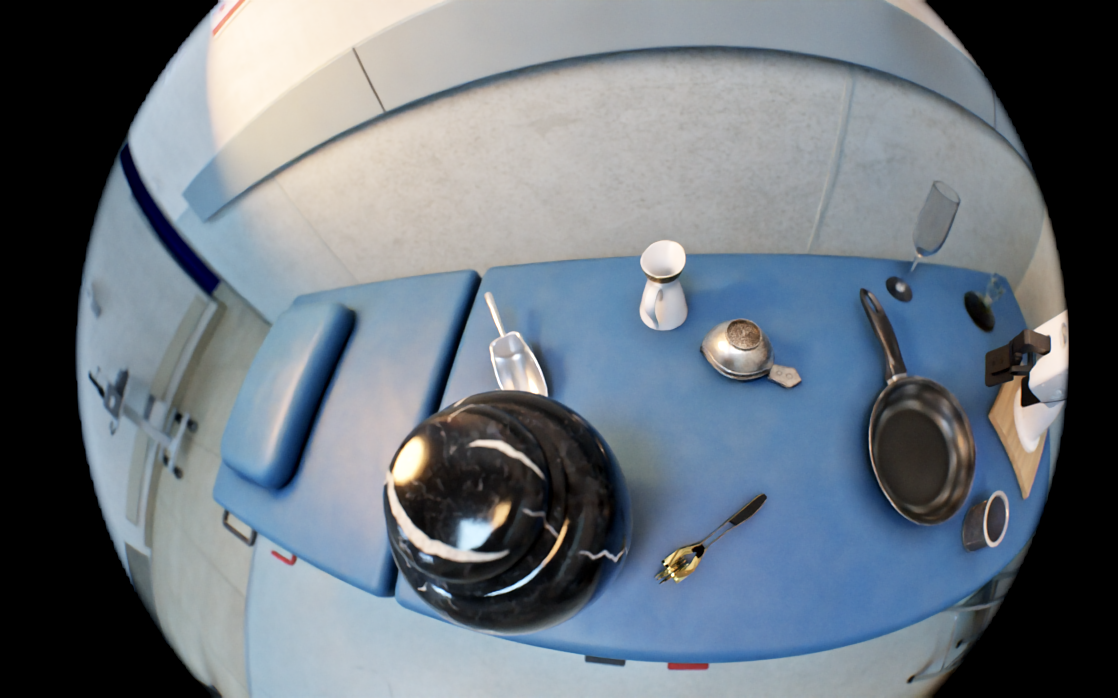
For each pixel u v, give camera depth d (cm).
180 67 24.3
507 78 47.8
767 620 29.9
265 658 77.6
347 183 66.9
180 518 123.5
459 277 69.9
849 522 32.9
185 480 138.8
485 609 18.2
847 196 54.6
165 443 138.0
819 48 32.5
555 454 21.7
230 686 61.2
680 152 56.0
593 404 49.1
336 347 64.7
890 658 49.2
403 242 82.2
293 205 71.7
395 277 94.1
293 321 66.8
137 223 121.5
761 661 64.3
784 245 68.6
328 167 62.9
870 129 41.7
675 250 47.4
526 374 53.7
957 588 21.2
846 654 56.7
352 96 47.4
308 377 58.2
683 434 44.1
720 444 42.3
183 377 188.5
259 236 81.5
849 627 26.0
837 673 54.3
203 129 46.6
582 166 61.3
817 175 53.1
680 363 49.6
